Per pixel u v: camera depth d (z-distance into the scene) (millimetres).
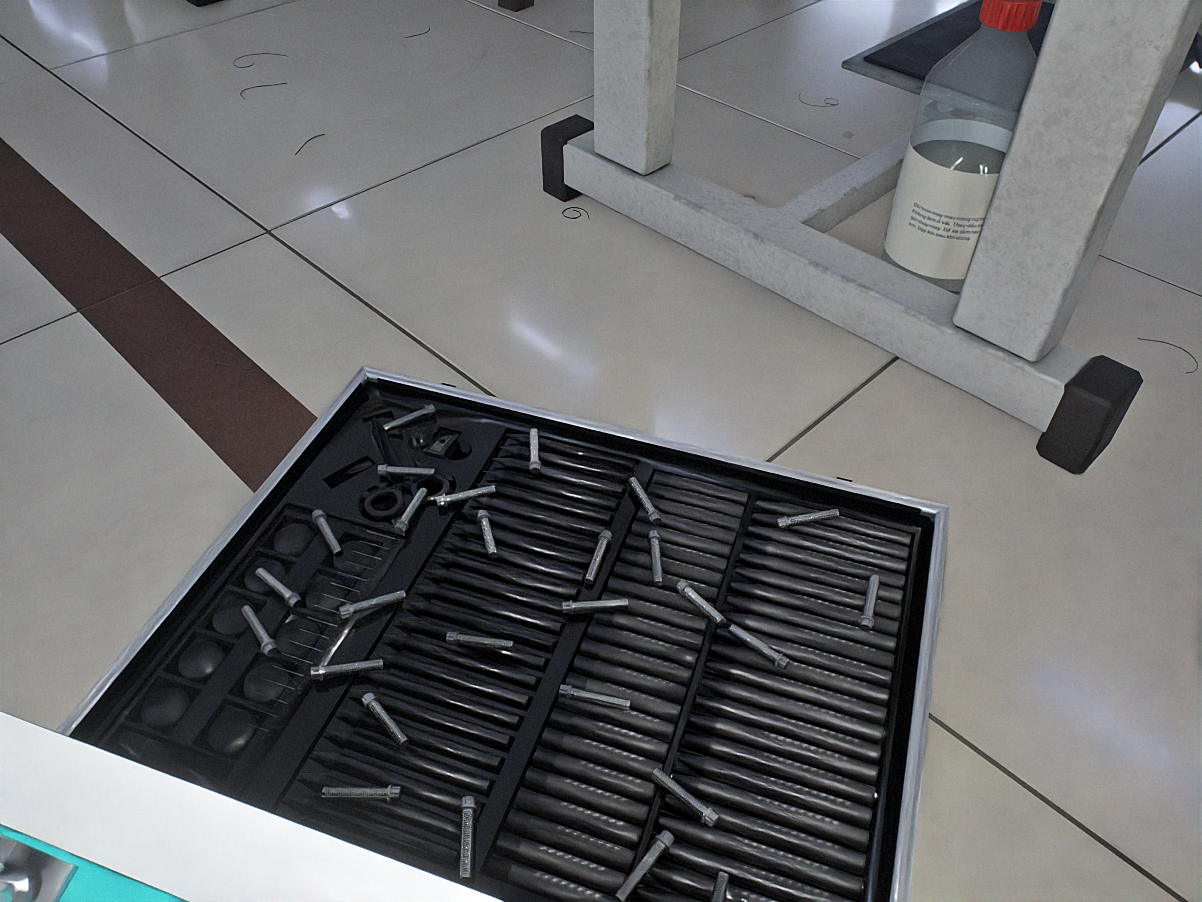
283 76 1075
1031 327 586
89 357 703
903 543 537
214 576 518
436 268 790
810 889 396
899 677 473
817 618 495
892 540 538
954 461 625
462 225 840
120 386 679
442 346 713
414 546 534
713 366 697
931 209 676
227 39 1155
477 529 540
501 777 434
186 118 995
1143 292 767
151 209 859
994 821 449
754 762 438
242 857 102
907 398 671
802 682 474
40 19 1201
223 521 585
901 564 522
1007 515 590
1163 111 1015
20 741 112
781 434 644
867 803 427
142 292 764
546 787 430
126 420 653
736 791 427
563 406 664
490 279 778
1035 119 520
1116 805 455
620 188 799
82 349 710
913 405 666
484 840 413
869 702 468
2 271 786
